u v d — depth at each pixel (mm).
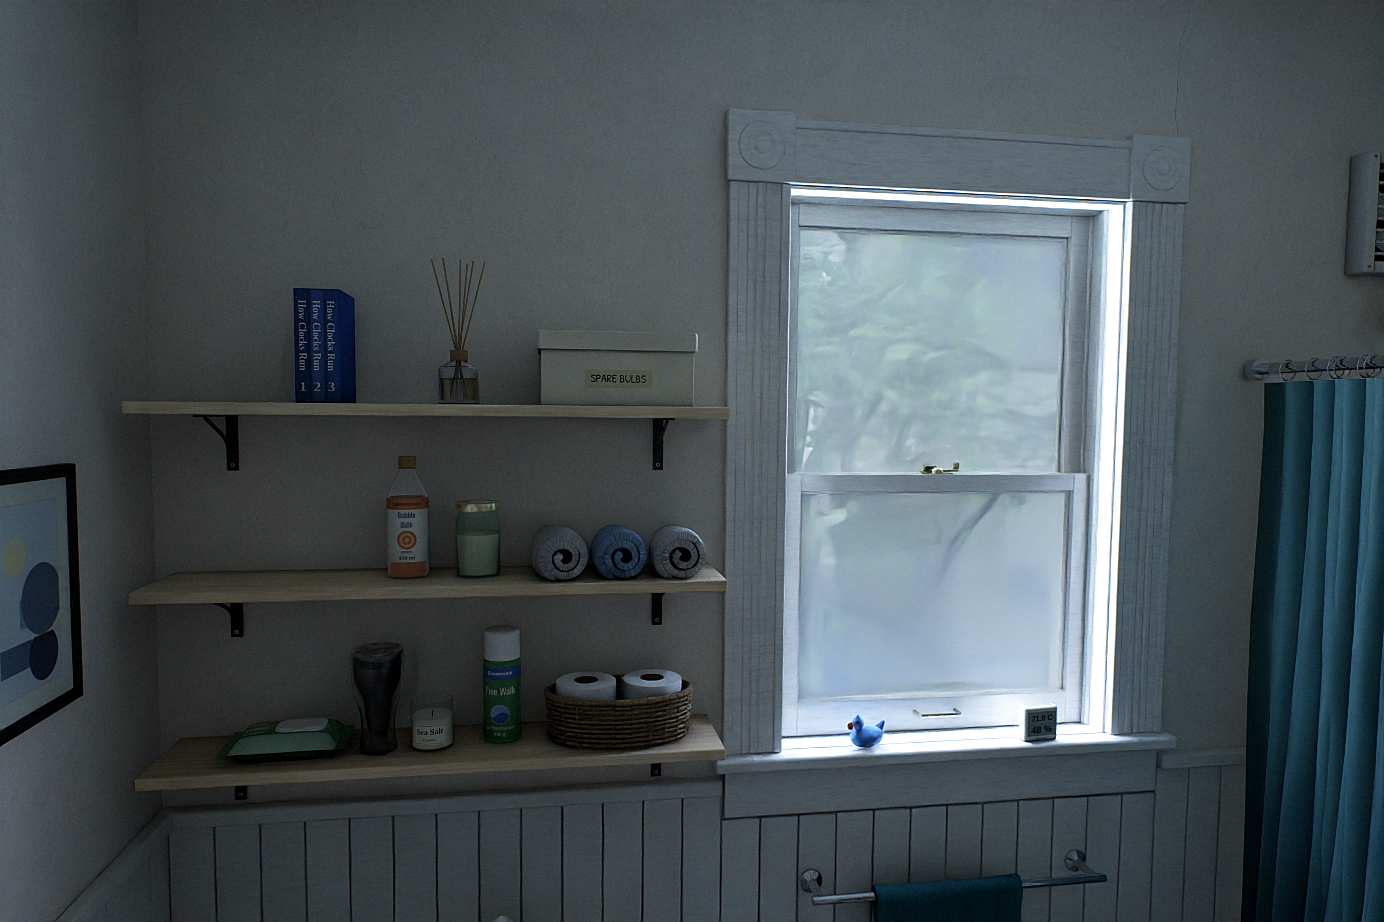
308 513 1612
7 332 1145
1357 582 1621
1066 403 1946
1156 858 1923
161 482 1569
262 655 1615
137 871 1481
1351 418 1638
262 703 1621
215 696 1607
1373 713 1599
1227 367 1884
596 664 1713
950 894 1745
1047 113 1783
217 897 1620
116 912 1408
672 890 1755
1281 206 1879
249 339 1576
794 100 1701
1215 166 1849
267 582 1491
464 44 1600
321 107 1570
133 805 1494
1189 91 1829
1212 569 1911
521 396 1657
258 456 1592
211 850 1612
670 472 1711
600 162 1652
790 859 1790
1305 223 1891
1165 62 1816
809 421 1881
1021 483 1893
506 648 1575
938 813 1834
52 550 1230
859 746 1776
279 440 1596
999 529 1918
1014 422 1955
